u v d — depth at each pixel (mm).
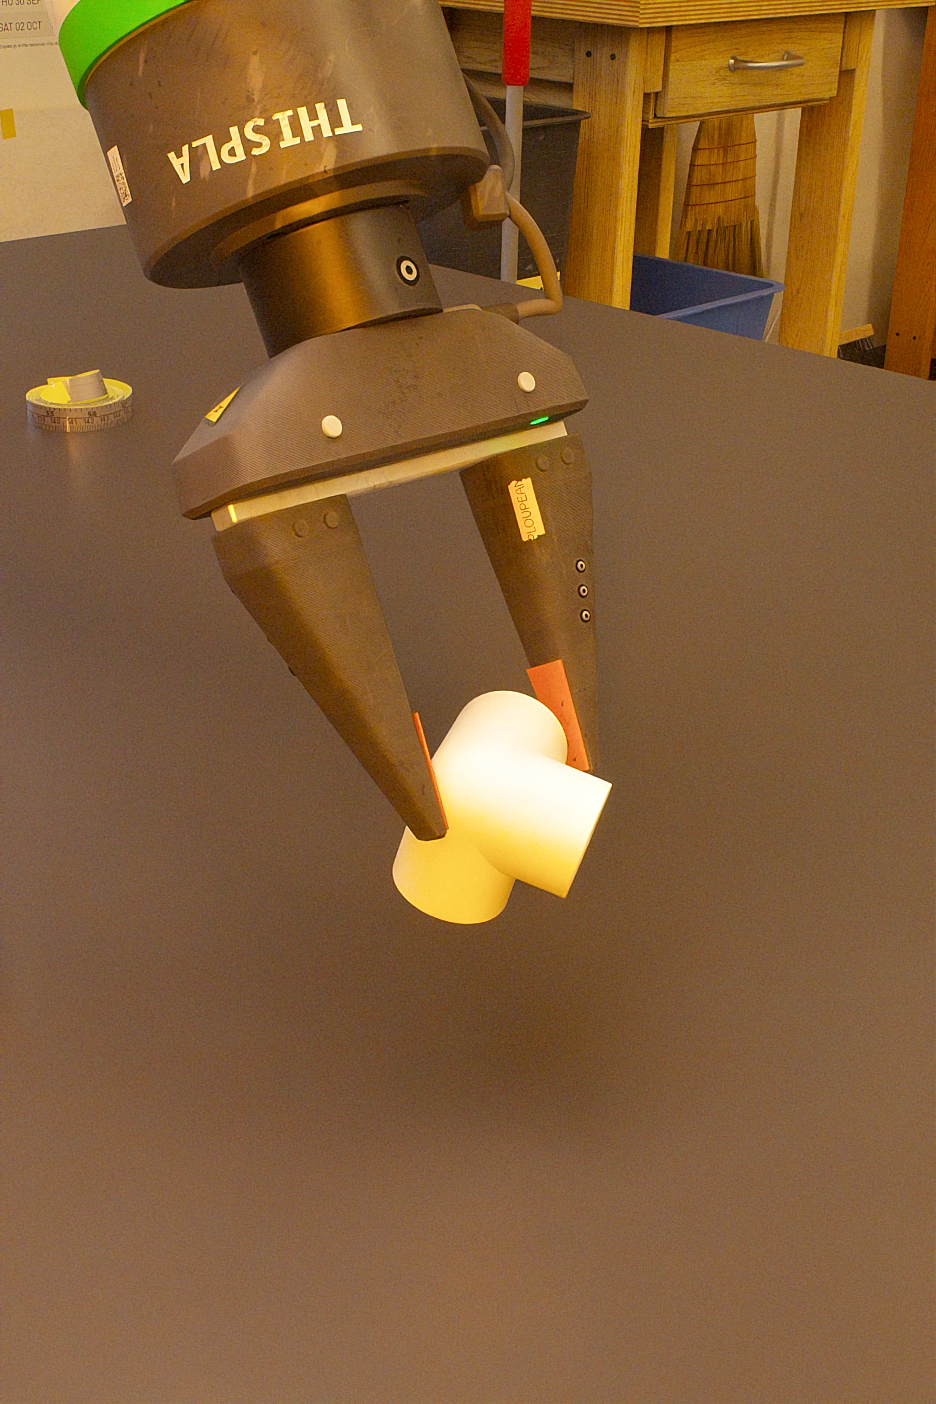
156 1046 556
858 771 736
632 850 673
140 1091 536
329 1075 546
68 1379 437
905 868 667
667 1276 474
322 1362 444
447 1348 449
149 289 1459
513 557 538
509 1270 474
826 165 2830
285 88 466
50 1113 526
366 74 472
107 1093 535
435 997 584
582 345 1340
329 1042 561
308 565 479
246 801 698
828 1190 506
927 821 700
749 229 3341
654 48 2397
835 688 808
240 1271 471
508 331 526
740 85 2552
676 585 914
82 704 770
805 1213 497
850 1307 466
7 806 689
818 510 1023
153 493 1015
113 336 1323
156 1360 443
